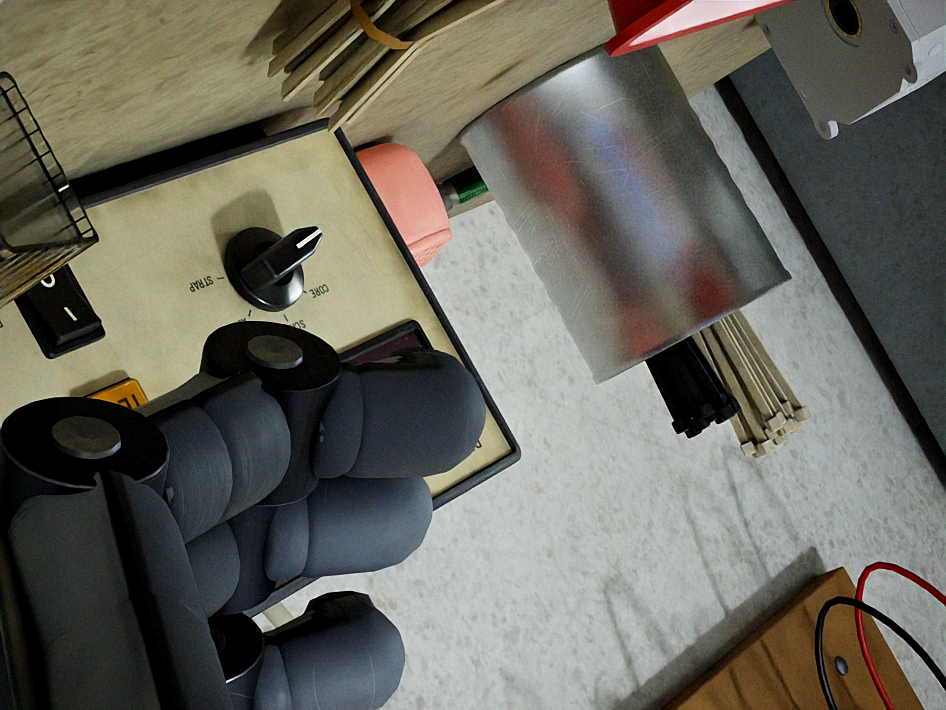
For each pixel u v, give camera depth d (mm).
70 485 152
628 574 1028
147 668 135
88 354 464
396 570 919
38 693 140
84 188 505
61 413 160
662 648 1023
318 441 175
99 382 463
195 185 507
